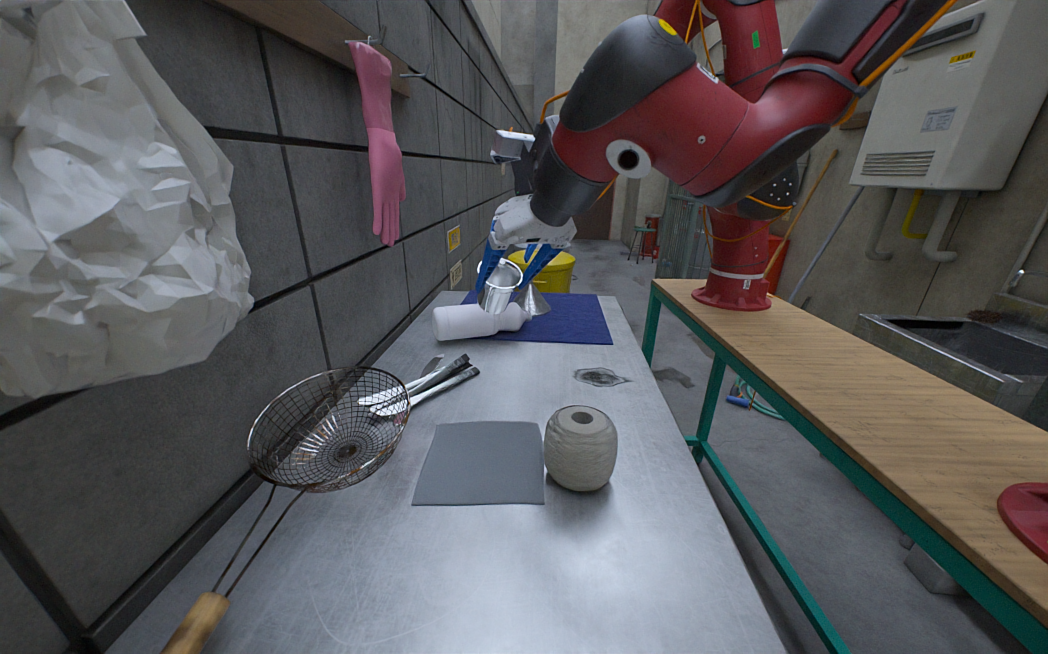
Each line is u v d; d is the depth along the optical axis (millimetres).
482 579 369
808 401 636
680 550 398
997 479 476
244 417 482
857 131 2108
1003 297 1362
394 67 842
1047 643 336
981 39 1289
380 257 849
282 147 537
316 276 639
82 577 318
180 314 274
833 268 2242
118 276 247
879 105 1685
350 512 441
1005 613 365
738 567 381
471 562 385
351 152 709
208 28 410
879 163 1672
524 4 7389
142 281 258
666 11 805
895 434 557
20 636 281
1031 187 1330
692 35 820
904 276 1792
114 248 248
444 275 1372
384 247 895
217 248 339
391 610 343
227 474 460
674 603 349
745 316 1007
